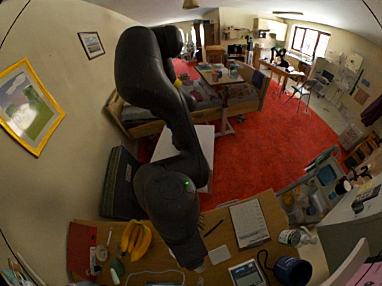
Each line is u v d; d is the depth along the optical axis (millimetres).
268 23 2567
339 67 1561
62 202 399
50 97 409
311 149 1440
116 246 359
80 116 735
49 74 379
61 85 510
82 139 734
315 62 2007
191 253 161
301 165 1314
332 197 389
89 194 660
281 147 1570
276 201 445
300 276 155
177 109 227
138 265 309
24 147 220
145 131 1507
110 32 1172
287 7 1324
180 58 6227
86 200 608
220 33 3075
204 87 1548
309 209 584
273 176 1310
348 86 1493
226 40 3296
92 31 766
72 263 208
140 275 276
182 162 241
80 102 739
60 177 446
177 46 258
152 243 385
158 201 125
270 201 452
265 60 2422
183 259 150
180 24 5071
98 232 394
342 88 1570
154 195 131
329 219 198
